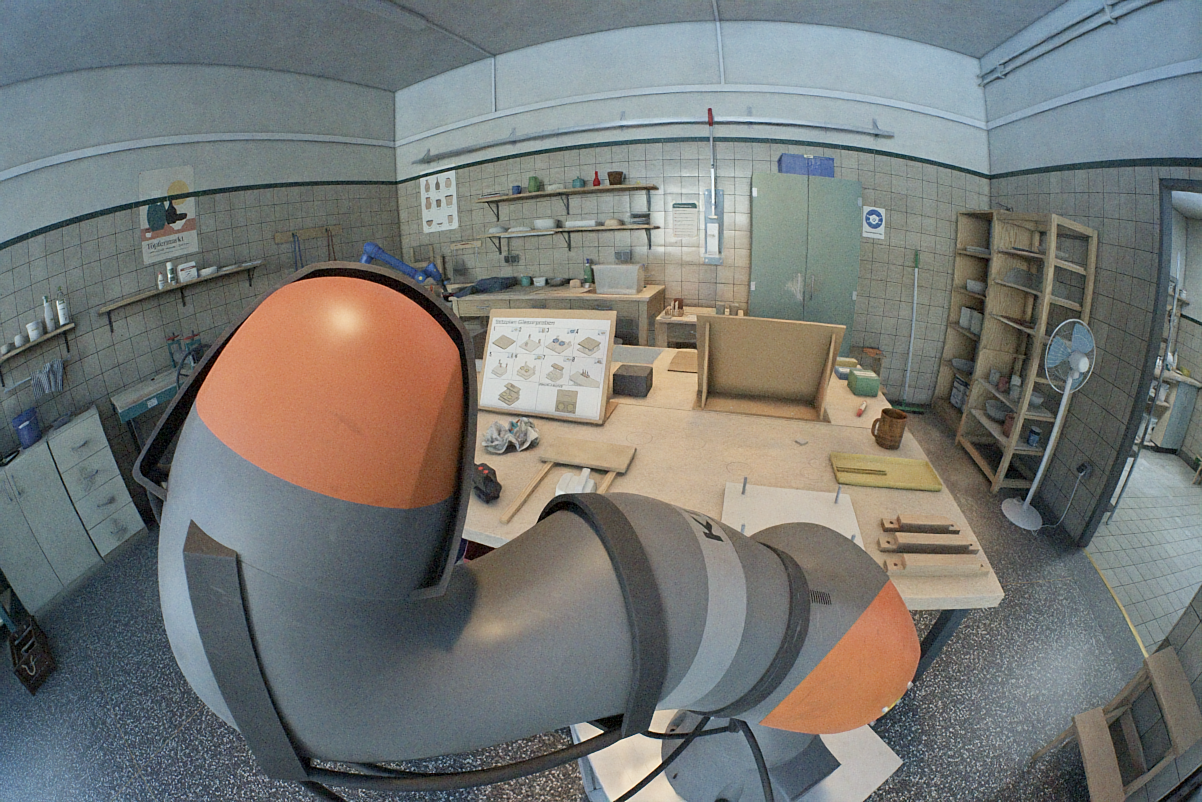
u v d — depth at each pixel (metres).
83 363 1.243
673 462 1.018
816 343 1.131
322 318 0.121
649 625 0.167
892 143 2.438
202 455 0.092
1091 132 0.828
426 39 2.555
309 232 3.081
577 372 1.263
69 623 0.678
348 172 3.359
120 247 1.400
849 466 0.933
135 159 1.298
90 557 1.046
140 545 1.444
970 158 2.182
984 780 0.504
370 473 0.116
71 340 1.126
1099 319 1.136
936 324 2.834
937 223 2.534
